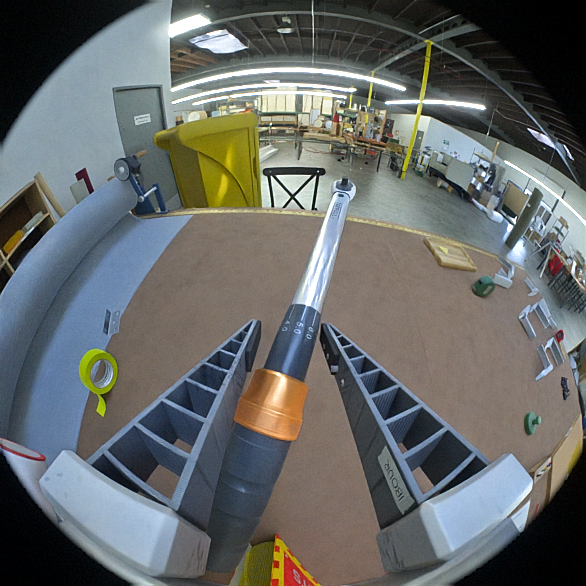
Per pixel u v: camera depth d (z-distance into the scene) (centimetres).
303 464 24.1
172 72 419.3
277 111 983.9
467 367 33.6
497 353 34.9
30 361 20.4
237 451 5.6
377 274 51.4
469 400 28.5
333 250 11.9
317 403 30.8
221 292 45.4
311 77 821.0
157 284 46.4
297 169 129.0
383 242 61.8
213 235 60.5
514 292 51.8
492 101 228.2
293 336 8.4
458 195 481.6
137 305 41.7
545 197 348.1
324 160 484.7
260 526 16.3
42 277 24.2
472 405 27.6
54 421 16.9
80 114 46.0
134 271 49.4
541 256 339.1
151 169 178.1
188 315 40.9
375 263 54.4
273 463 5.6
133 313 40.0
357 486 21.1
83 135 63.1
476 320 42.2
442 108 704.1
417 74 376.8
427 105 795.2
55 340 30.4
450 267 56.3
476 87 216.4
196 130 92.2
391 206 295.9
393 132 1053.9
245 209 72.4
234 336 7.6
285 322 9.1
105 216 46.6
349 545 13.3
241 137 121.4
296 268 51.4
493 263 63.5
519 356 33.2
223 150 119.1
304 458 24.7
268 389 6.9
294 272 50.4
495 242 284.6
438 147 713.7
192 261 52.3
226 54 393.8
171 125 175.1
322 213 71.8
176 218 69.2
